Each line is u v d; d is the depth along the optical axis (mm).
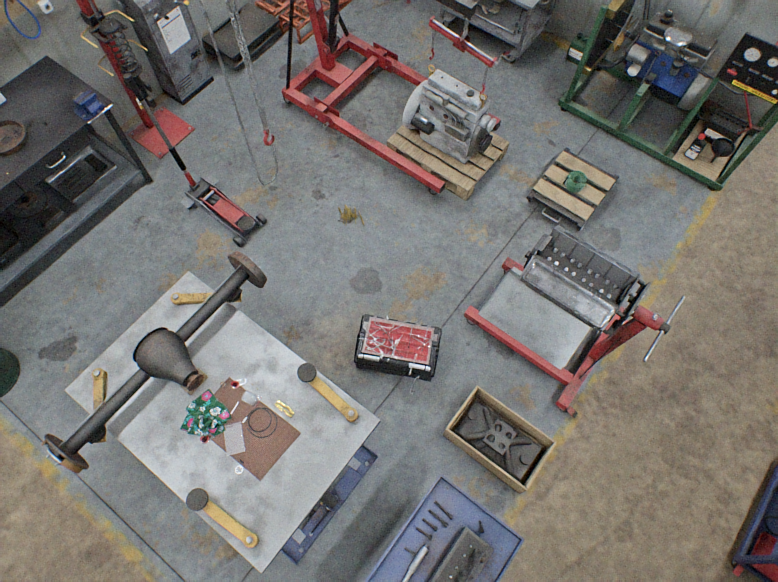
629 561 3516
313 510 3624
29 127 3831
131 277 4358
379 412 3910
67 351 4105
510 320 4060
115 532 3593
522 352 3927
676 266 4387
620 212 4598
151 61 4806
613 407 3922
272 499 3040
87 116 3850
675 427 3863
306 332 4162
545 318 4066
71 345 4124
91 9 3934
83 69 4408
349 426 3203
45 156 3741
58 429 3868
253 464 3114
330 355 4086
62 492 3696
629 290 3157
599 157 4833
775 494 3560
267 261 4414
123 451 3804
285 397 3275
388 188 4704
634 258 4418
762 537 3453
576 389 3802
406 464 3763
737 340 4129
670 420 3883
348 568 3501
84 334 4160
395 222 4563
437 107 4343
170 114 5030
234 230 4438
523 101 5101
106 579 3481
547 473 3737
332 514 3595
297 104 4936
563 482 3713
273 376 3328
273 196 4672
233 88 5175
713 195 4665
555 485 3705
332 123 4787
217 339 3427
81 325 4190
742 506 3651
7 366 3914
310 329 4172
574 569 3497
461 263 4403
